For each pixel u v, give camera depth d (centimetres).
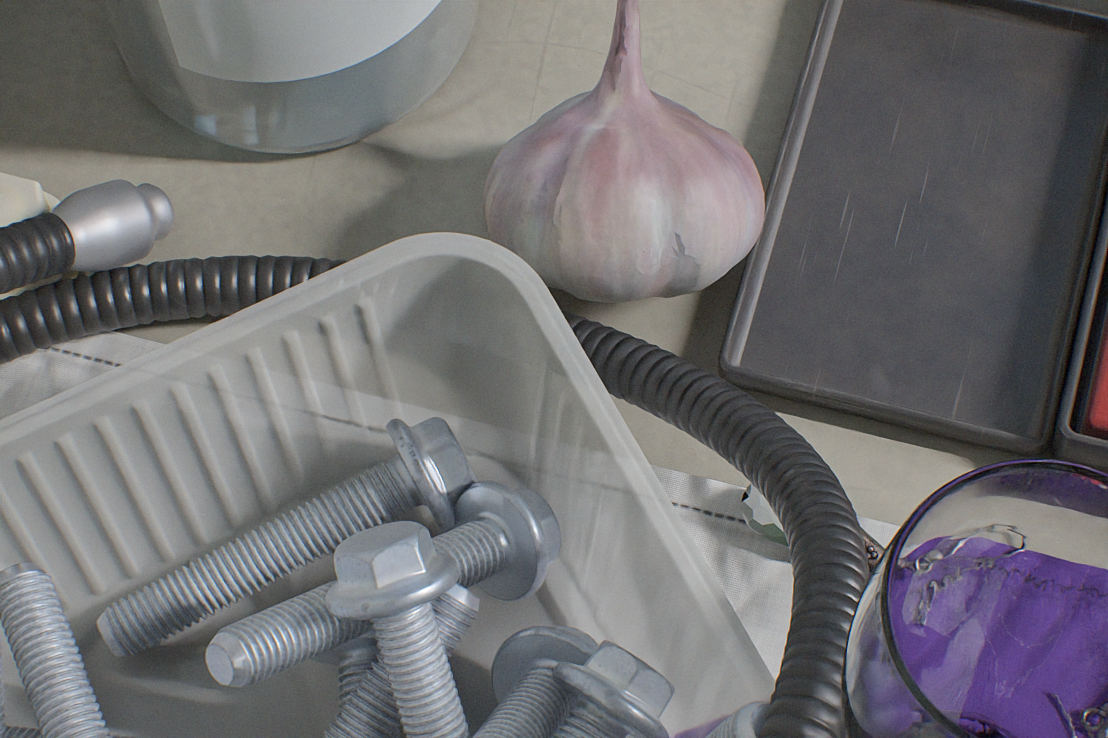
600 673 45.2
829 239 53.4
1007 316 52.5
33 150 55.5
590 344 50.3
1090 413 50.3
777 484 44.9
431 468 48.7
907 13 55.9
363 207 54.5
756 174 51.5
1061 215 53.5
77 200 51.7
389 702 46.0
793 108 54.2
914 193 53.9
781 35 56.1
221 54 51.0
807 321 52.6
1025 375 51.9
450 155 55.0
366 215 54.4
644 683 45.1
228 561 48.9
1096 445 49.7
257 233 54.3
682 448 51.7
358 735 45.8
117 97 56.0
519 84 55.8
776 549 50.5
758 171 54.6
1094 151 54.1
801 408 52.0
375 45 51.7
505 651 47.5
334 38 50.8
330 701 49.4
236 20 49.7
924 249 53.2
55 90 56.1
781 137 54.0
